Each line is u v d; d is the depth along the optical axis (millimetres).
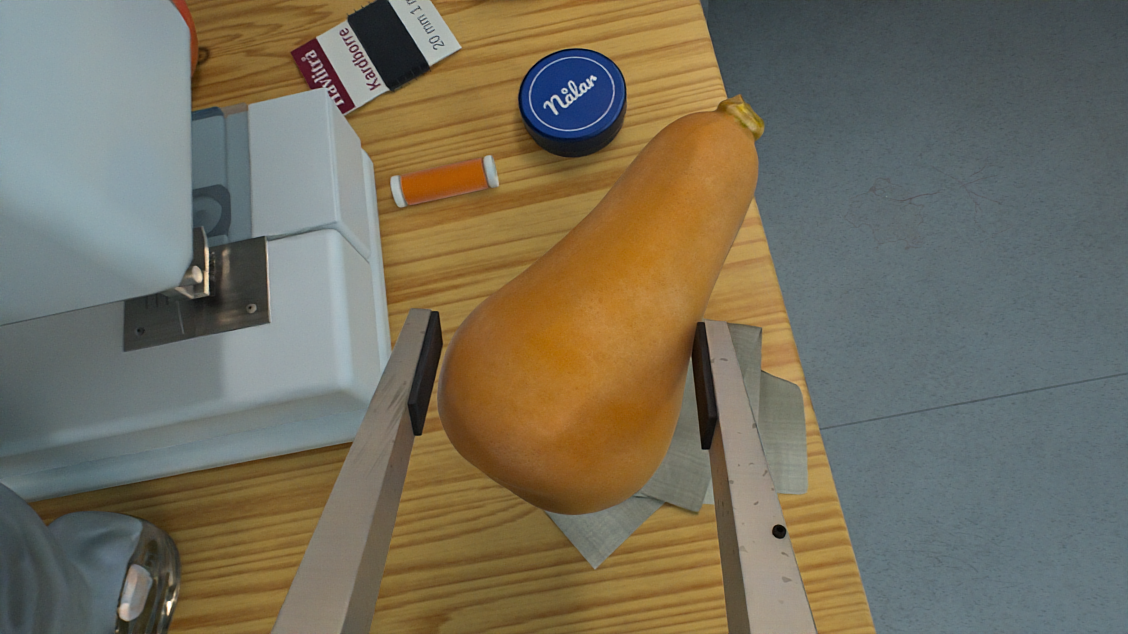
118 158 198
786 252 1156
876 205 1160
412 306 402
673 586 344
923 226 1140
